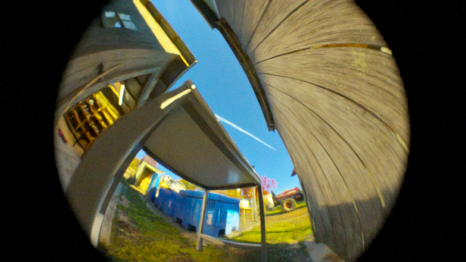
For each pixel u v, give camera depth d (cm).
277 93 72.9
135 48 32.1
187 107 22.0
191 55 134.9
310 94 27.2
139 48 37.2
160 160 52.8
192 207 103.9
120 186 91.8
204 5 46.0
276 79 57.9
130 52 30.1
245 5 16.5
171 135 34.8
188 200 117.9
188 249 27.7
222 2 24.4
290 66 30.7
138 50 37.9
